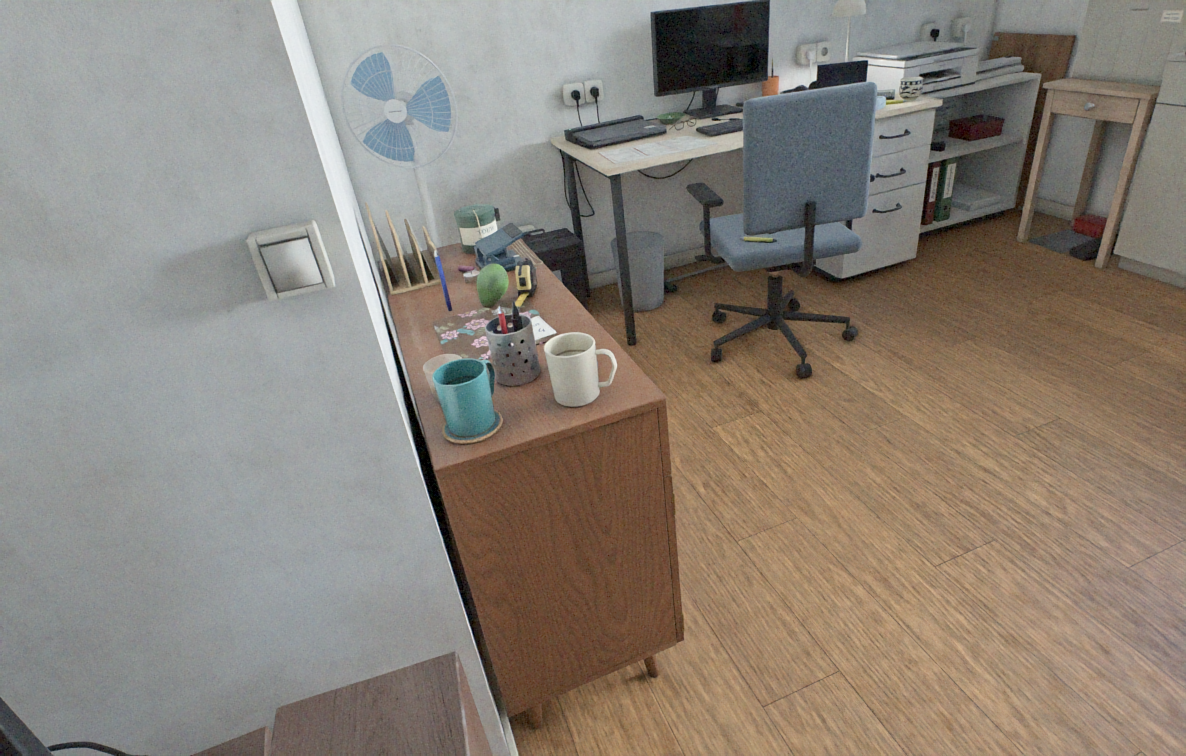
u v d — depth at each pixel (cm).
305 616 97.4
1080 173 335.0
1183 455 190.7
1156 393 216.2
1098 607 151.9
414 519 97.1
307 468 87.5
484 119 282.1
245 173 70.3
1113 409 211.5
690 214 338.2
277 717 80.2
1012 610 153.6
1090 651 143.1
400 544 98.1
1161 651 141.4
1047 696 135.8
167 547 85.1
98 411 75.1
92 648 87.3
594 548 118.7
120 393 75.2
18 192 64.1
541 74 282.6
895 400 227.7
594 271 332.2
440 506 163.9
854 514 184.4
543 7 271.7
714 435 221.5
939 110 357.2
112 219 67.8
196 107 66.3
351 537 94.5
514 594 116.4
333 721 79.0
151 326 73.4
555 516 112.1
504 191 298.4
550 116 291.6
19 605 81.3
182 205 69.5
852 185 215.4
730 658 150.6
